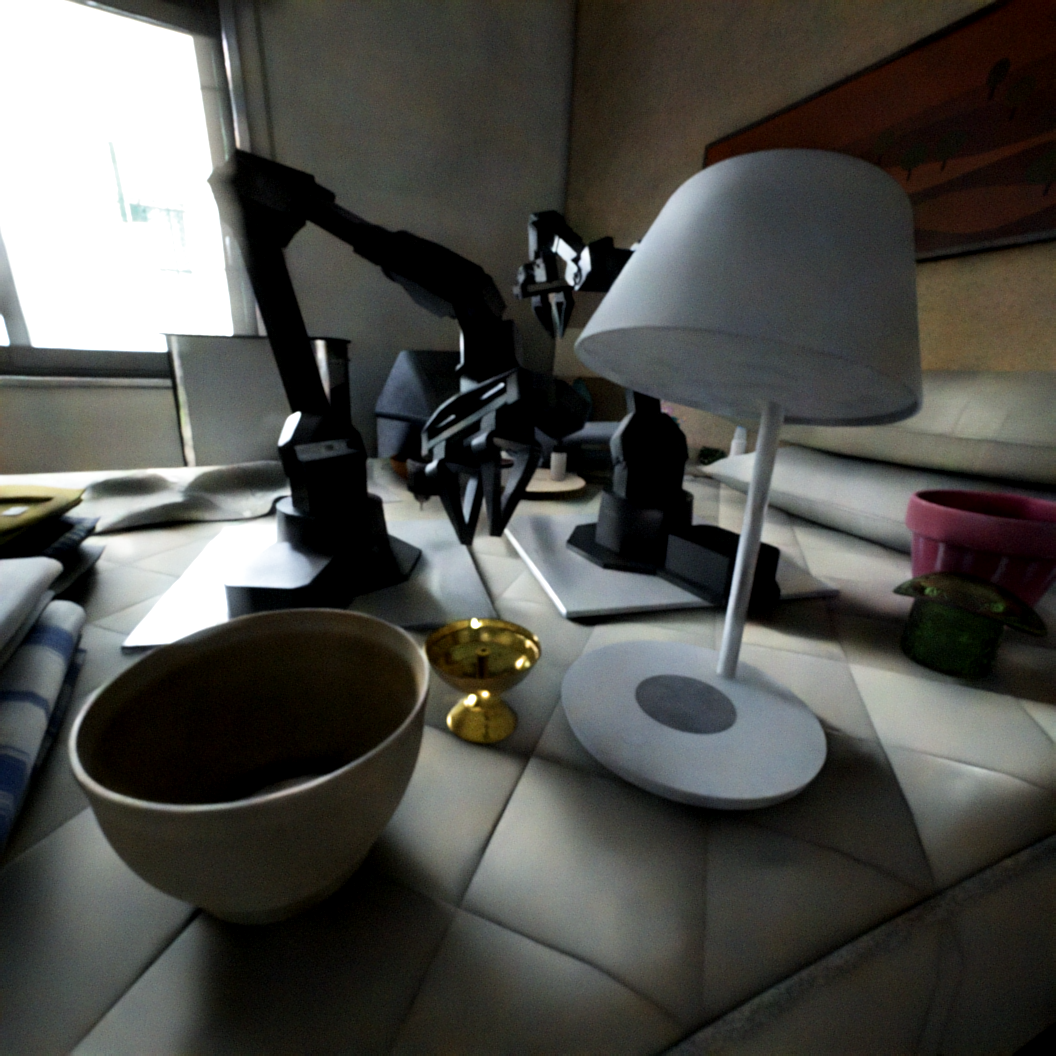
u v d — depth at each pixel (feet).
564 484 3.565
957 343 3.628
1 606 1.098
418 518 2.978
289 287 2.071
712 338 0.905
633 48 6.232
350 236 1.686
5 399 5.984
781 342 0.791
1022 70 3.220
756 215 0.861
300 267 6.724
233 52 5.847
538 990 0.787
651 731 1.241
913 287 0.894
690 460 4.887
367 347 7.306
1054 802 1.196
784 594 2.067
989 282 3.460
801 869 0.985
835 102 4.139
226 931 0.856
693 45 5.440
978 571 1.829
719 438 5.572
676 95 5.689
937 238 3.609
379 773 0.779
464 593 1.996
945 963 0.978
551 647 1.703
